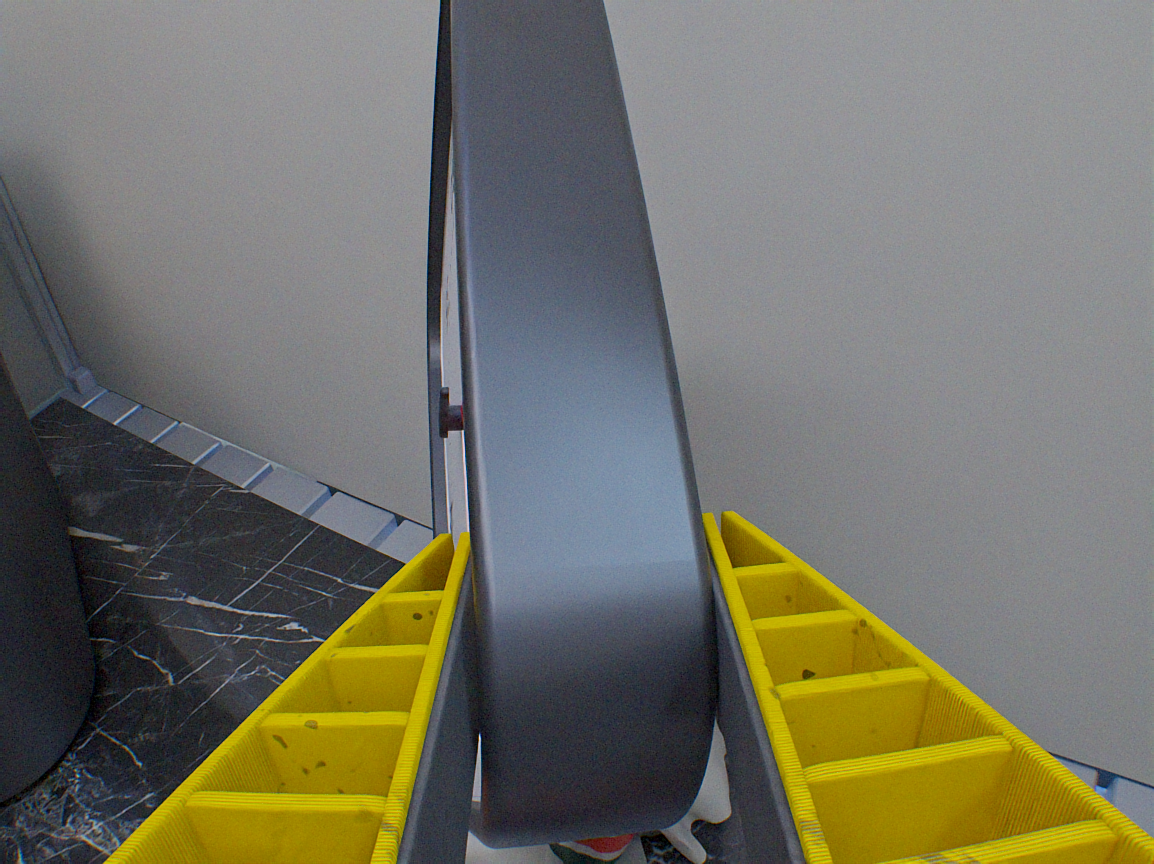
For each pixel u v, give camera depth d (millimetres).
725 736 86
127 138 421
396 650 82
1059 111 188
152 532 503
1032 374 238
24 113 470
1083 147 190
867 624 79
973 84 198
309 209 374
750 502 338
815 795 60
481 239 103
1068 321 221
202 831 62
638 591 87
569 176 110
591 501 91
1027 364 237
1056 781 54
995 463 264
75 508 529
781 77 227
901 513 299
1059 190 201
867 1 199
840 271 256
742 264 274
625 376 98
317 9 298
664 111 254
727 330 294
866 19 203
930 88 205
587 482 91
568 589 86
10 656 317
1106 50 173
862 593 334
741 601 85
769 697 70
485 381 94
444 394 180
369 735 71
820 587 87
